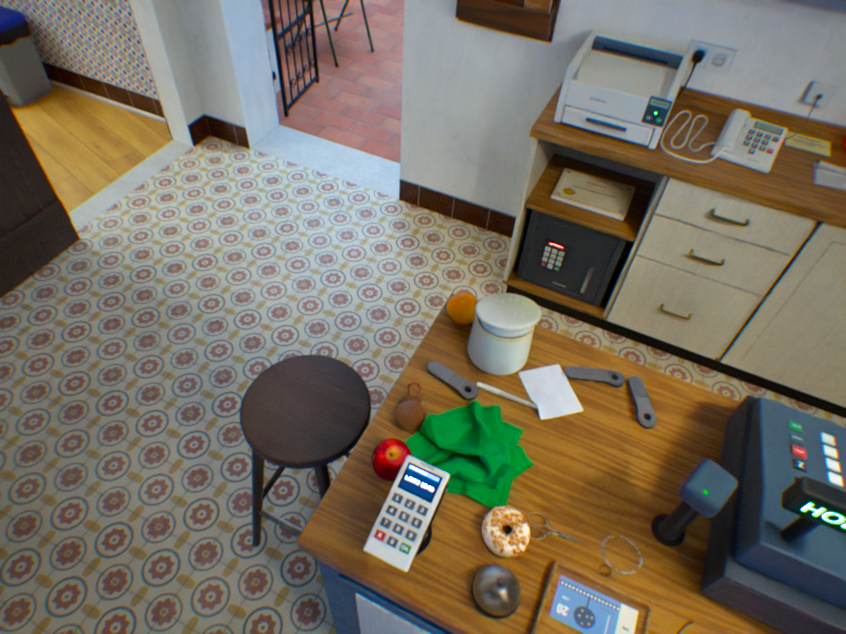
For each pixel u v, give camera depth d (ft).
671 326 7.839
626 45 6.689
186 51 10.277
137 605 5.951
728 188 6.161
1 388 7.556
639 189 7.952
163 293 8.753
